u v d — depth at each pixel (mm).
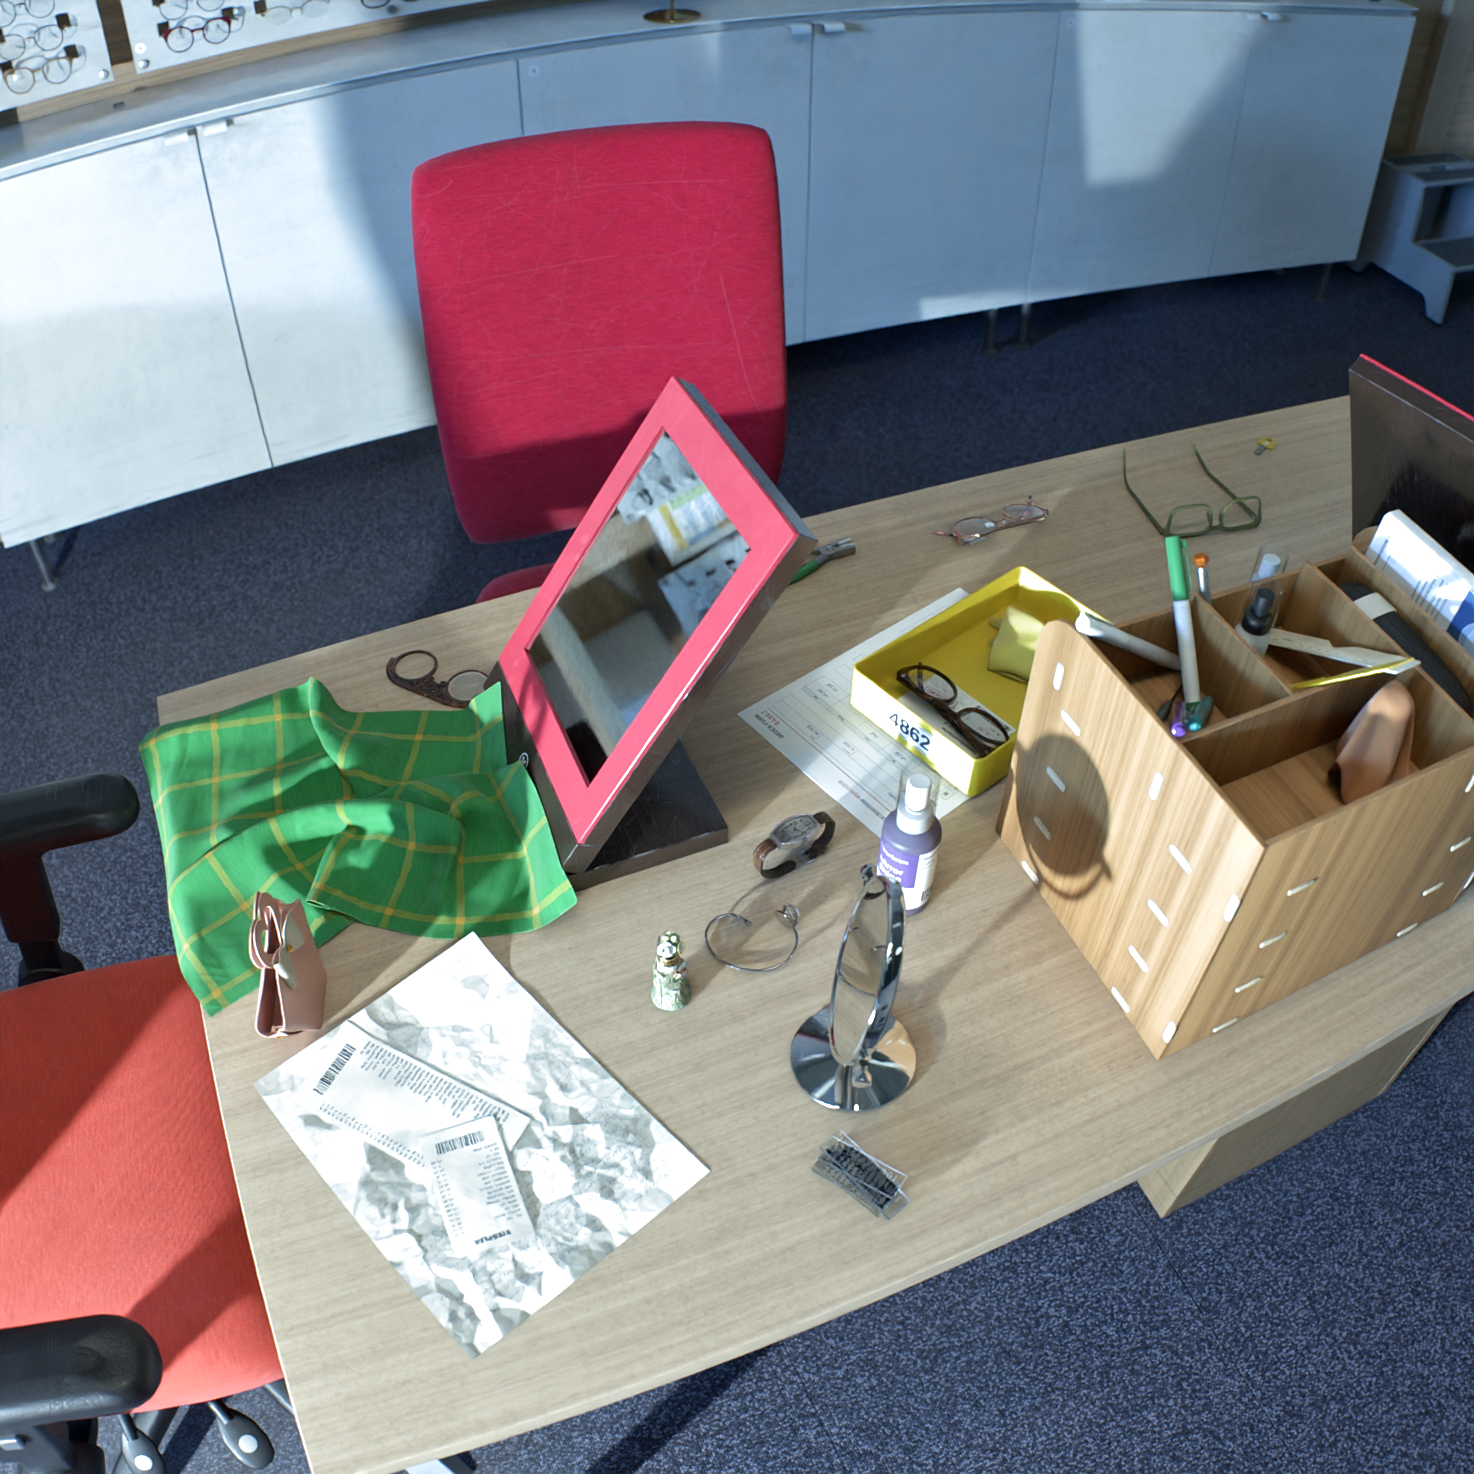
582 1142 890
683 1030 958
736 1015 967
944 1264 829
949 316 3226
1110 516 1413
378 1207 849
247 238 2145
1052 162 2716
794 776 1138
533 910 1033
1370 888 882
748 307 1597
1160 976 897
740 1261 827
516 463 1653
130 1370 749
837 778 1136
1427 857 898
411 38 2194
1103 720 879
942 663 1231
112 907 1919
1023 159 2683
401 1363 769
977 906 1037
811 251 2658
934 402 2942
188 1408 1366
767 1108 911
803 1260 828
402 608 2426
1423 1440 1314
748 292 1585
